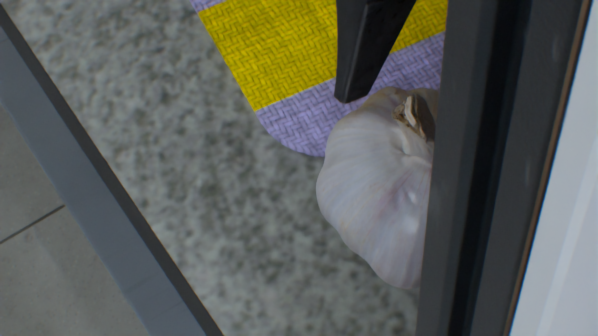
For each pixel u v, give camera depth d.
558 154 0.141
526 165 0.149
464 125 0.159
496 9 0.139
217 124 0.446
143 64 0.459
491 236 0.170
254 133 0.444
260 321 0.410
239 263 0.420
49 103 1.159
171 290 1.066
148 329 1.050
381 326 0.408
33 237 1.354
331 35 0.460
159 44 0.463
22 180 1.388
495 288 0.178
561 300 0.165
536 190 0.151
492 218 0.169
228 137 0.443
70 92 0.454
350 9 0.371
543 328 0.171
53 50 0.463
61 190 1.115
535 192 0.152
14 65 1.180
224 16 0.466
